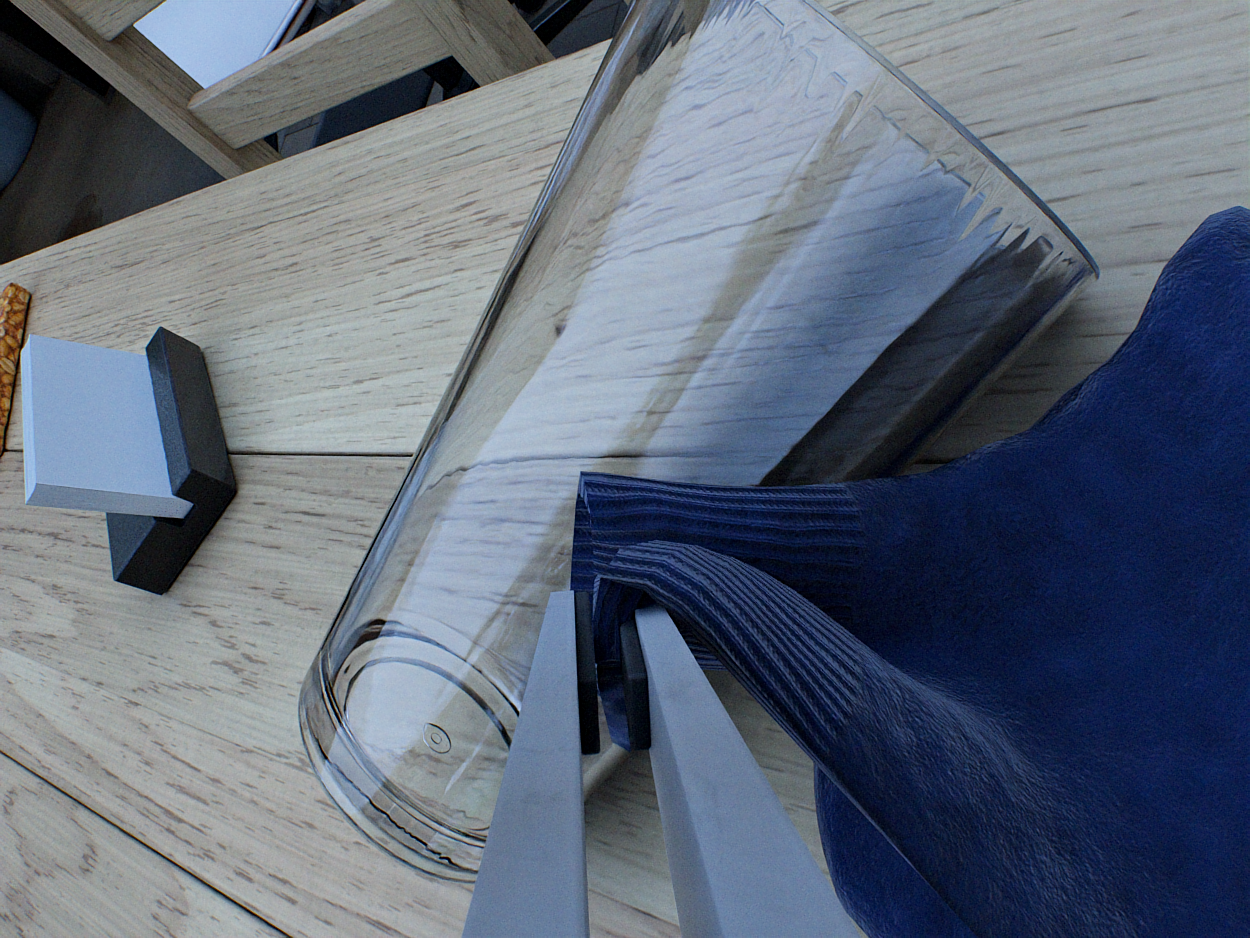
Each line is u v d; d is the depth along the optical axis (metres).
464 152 0.352
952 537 0.158
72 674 0.418
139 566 0.375
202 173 2.637
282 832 0.292
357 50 0.723
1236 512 0.143
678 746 0.080
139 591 0.403
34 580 0.479
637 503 0.151
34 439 0.360
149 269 0.516
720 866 0.061
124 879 0.340
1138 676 0.149
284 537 0.346
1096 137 0.198
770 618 0.128
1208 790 0.139
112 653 0.401
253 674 0.330
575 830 0.067
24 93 4.157
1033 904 0.125
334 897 0.269
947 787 0.128
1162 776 0.142
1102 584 0.153
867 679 0.132
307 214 0.418
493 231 0.325
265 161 0.920
